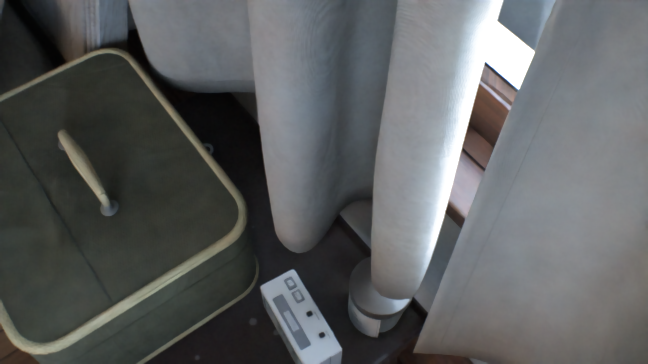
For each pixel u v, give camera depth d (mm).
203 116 1117
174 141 885
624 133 420
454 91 447
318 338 857
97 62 954
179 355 916
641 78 383
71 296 777
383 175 574
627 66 379
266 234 1008
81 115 907
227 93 1142
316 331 861
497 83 759
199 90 963
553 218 517
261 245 999
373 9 620
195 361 912
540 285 600
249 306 951
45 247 808
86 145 882
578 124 426
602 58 377
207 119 1114
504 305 652
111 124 899
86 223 825
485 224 529
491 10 388
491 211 512
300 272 977
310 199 737
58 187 850
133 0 841
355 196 868
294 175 683
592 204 485
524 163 461
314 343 853
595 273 539
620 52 373
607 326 555
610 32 361
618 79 389
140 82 935
